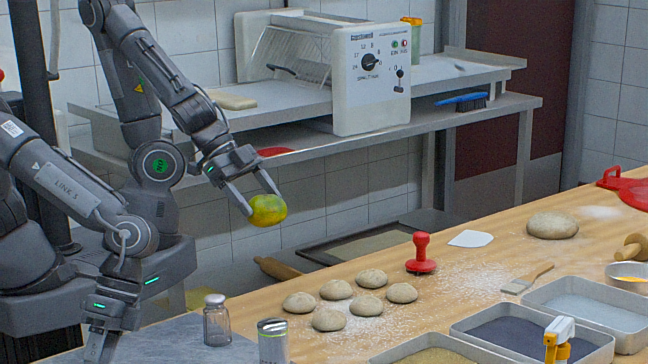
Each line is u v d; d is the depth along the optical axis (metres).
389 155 4.575
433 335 1.847
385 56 3.504
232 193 1.943
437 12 4.492
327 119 3.608
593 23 5.260
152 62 1.974
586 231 2.513
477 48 4.732
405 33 3.536
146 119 2.077
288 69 3.518
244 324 1.977
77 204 1.514
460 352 1.819
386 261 2.303
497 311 1.976
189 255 2.181
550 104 5.267
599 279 2.220
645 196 2.750
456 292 2.141
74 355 1.840
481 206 5.133
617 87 5.277
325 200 4.389
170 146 2.098
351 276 2.216
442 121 3.780
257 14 3.711
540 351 1.835
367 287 2.150
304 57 3.547
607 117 5.378
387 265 2.280
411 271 2.249
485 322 1.956
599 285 2.072
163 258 2.087
